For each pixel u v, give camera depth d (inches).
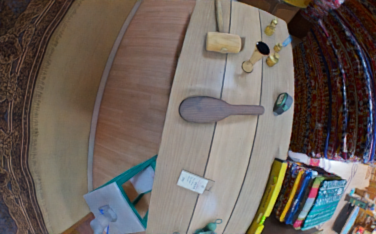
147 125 50.50
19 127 12.99
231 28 15.59
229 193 14.48
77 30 27.15
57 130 29.93
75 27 25.64
